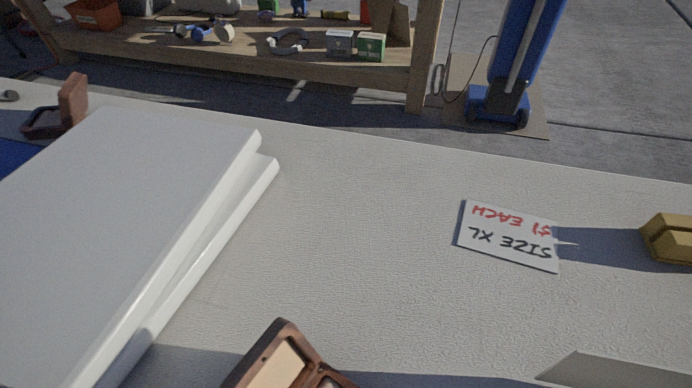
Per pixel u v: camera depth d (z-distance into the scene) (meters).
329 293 0.332
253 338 0.305
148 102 0.561
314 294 0.332
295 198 0.415
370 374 0.283
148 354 0.298
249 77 2.058
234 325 0.313
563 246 0.362
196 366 0.290
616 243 0.363
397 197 0.413
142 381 0.283
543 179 0.428
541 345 0.296
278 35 1.877
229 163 0.385
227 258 0.361
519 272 0.343
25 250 0.312
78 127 0.435
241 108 1.842
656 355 0.289
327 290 0.335
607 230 0.374
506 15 1.352
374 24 1.807
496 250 0.358
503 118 1.677
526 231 0.373
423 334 0.304
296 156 0.465
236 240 0.376
